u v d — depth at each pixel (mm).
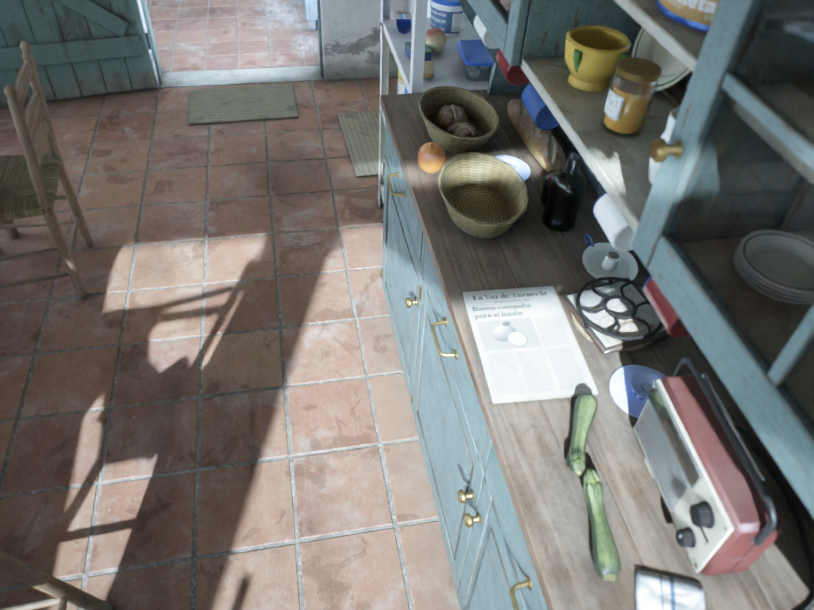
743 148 846
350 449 2151
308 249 2853
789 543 1040
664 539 1036
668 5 912
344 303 2626
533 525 1044
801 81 790
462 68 2236
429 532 1957
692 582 982
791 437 678
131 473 2053
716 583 989
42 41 3430
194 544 1903
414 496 2038
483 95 2063
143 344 2430
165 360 2381
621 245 1175
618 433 1175
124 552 1875
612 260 1445
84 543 1889
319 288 2682
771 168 879
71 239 2564
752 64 761
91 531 1918
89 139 3402
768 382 704
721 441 986
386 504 2014
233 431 2179
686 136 799
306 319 2555
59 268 2706
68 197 2617
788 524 1063
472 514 1456
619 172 1065
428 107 1913
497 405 1208
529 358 1284
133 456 2096
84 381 2299
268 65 4086
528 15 1300
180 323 2513
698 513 934
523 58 1357
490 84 2049
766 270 868
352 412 2253
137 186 3129
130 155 3313
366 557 1894
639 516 1062
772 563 1015
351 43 3858
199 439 2154
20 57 3427
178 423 2192
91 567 1842
